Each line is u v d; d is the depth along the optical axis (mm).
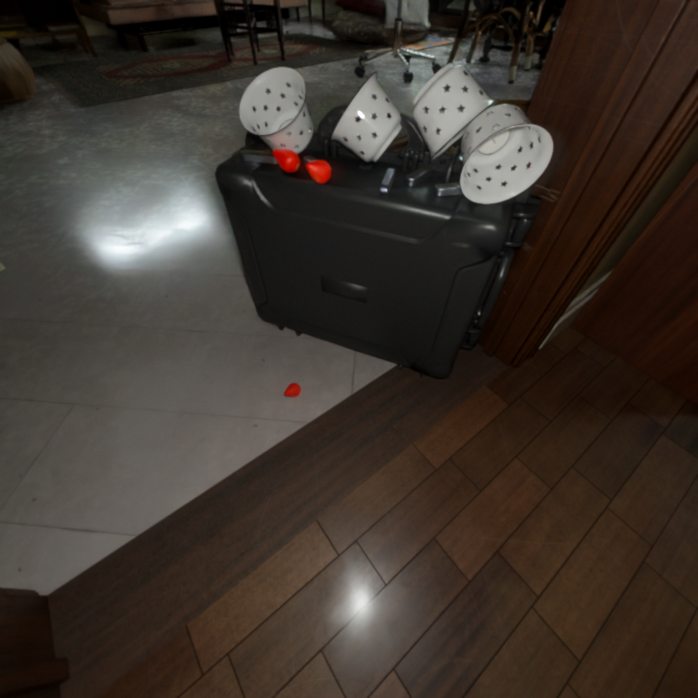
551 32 2287
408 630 436
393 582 469
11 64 1792
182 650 423
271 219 526
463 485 554
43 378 688
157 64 2482
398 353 651
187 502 536
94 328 779
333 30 3155
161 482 556
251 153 497
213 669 412
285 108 493
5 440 602
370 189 450
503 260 506
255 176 485
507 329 659
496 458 583
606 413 640
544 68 427
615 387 678
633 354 701
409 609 450
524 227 469
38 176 1289
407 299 536
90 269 920
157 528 512
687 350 621
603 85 381
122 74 2286
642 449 595
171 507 531
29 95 1917
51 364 712
